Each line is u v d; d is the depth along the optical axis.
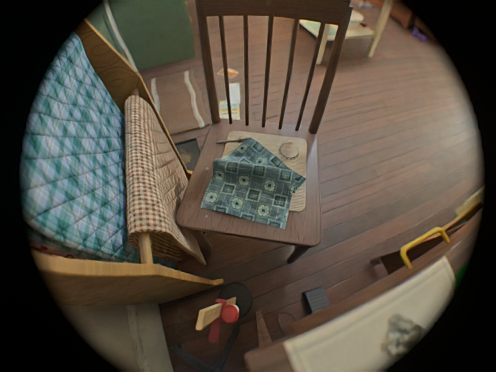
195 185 0.634
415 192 1.113
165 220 0.429
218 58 1.790
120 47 1.357
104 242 0.361
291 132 0.738
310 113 1.425
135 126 0.509
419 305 0.205
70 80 0.353
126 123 0.523
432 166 1.203
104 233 0.364
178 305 0.852
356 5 2.617
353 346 0.190
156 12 1.391
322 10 0.438
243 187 0.622
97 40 0.453
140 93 0.632
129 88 0.603
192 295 0.874
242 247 0.979
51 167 0.262
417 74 1.724
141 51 1.599
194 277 0.541
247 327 0.812
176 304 0.854
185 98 1.507
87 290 0.270
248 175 0.611
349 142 1.295
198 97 1.503
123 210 0.450
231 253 0.965
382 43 2.001
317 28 1.620
